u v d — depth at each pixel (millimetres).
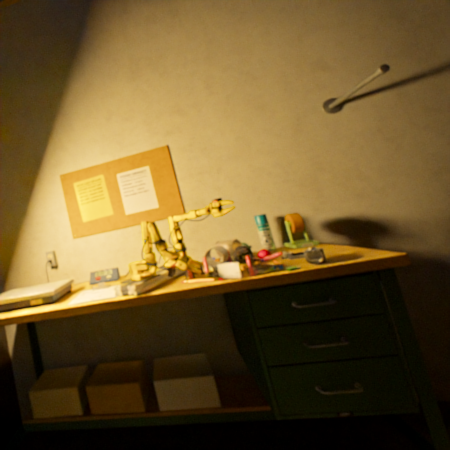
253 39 1957
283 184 1874
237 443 1639
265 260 1473
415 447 1389
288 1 1912
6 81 2440
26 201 2344
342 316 1151
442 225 1657
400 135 1725
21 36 2421
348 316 1146
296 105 1874
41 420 1837
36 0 2399
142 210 2091
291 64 1891
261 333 1222
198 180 2010
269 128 1909
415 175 1699
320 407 1157
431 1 1714
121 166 2145
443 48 1690
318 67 1851
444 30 1693
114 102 2189
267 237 1786
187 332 1986
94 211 2183
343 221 1781
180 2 2093
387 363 1108
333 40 1836
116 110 2182
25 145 2368
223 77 1996
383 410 1109
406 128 1719
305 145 1851
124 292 1399
